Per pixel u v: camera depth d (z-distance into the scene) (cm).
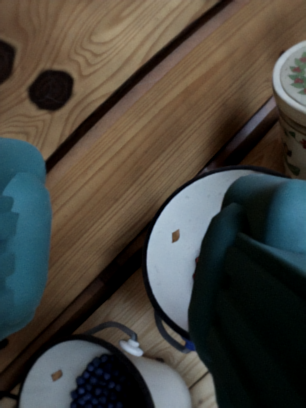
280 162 27.6
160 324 17.2
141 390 13.7
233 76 24.8
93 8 14.9
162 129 23.6
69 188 21.4
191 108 24.1
